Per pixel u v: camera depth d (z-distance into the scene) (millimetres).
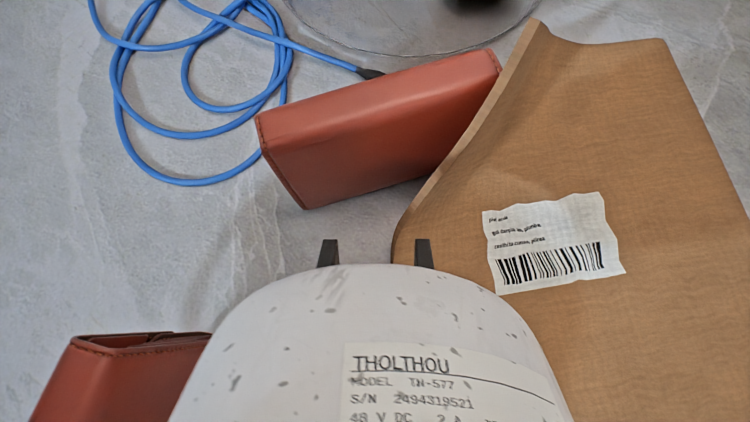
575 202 215
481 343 59
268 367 54
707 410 180
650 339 191
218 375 58
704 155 221
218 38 265
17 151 241
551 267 203
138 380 130
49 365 199
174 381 152
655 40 247
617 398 183
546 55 210
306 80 251
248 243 217
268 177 230
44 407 112
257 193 227
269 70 255
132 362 126
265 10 261
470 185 203
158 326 204
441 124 160
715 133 230
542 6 265
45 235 222
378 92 143
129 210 226
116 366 120
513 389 53
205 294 209
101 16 274
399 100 142
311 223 220
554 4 265
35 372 198
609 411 181
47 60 263
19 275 215
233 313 73
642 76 239
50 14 276
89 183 232
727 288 197
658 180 217
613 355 189
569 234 209
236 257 215
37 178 234
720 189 214
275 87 241
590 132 228
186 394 61
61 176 234
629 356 188
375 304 62
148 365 134
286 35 259
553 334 193
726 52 248
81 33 270
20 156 240
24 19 275
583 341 191
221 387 55
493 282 201
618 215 211
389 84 144
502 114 180
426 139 168
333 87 249
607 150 224
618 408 181
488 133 171
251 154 235
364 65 254
